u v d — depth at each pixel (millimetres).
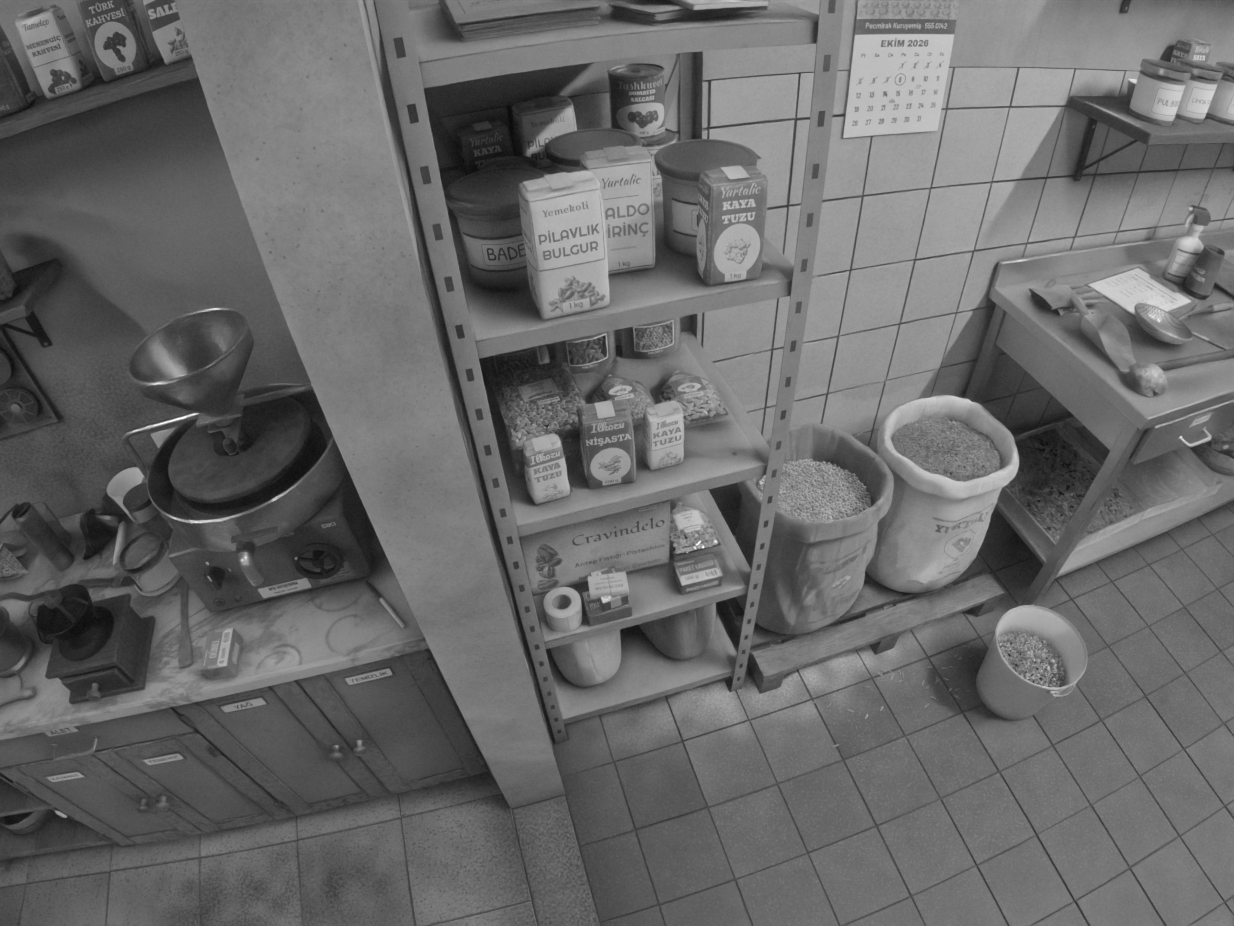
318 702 1325
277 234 641
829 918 1512
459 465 911
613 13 816
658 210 1248
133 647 1190
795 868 1608
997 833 1607
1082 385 1635
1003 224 1713
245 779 1466
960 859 1573
